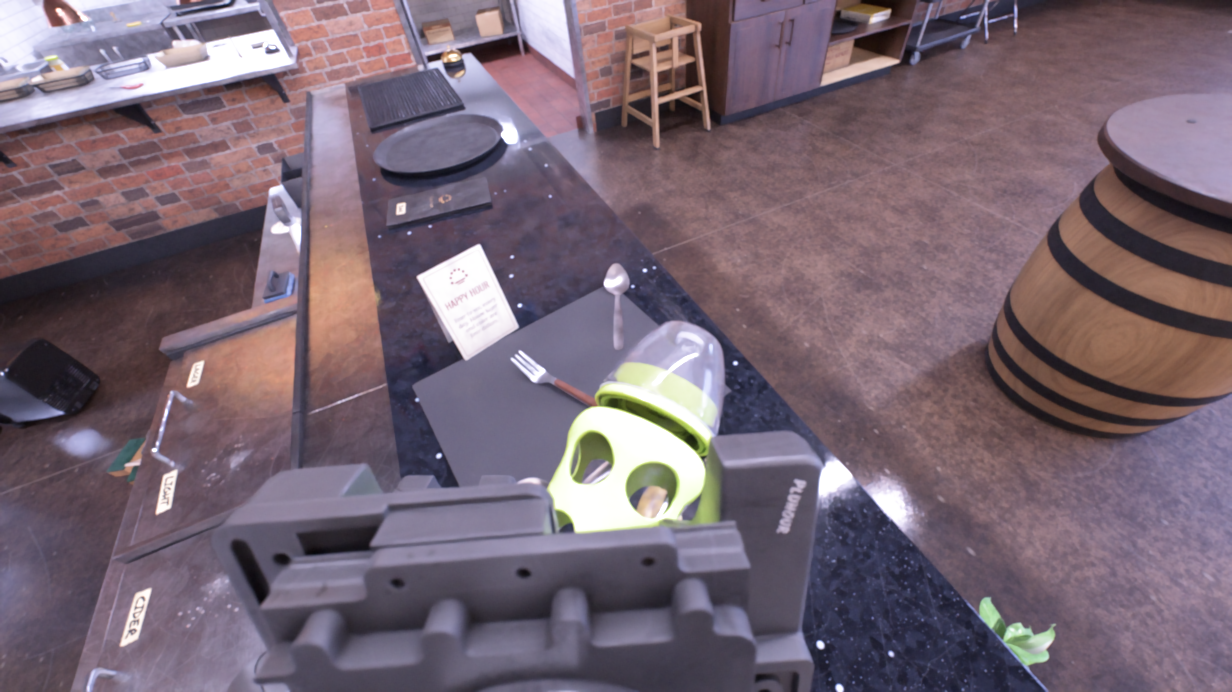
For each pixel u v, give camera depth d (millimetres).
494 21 5156
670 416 212
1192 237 1173
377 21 2808
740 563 78
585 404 655
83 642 1511
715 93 3561
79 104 2368
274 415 1027
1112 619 1303
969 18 4760
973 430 1729
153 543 828
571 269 872
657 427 206
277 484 93
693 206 2936
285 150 3020
